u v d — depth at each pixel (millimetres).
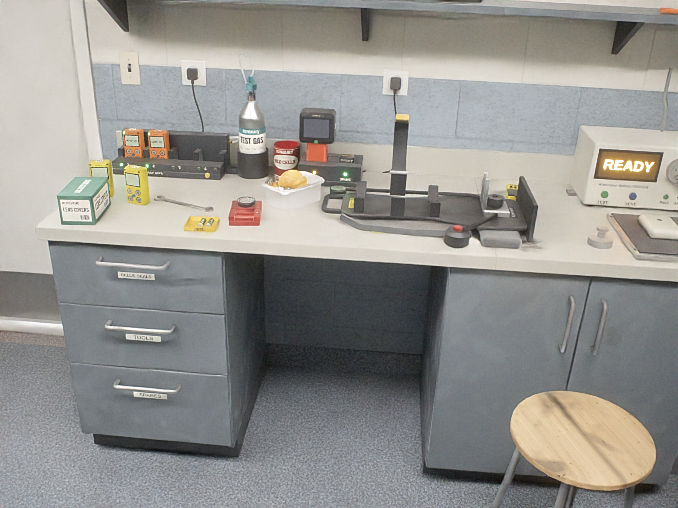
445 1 2003
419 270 2587
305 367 2817
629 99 2240
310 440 2418
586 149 2159
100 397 2169
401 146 2166
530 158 2338
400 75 2261
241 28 2248
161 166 2275
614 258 1827
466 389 2032
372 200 2051
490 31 2185
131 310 2011
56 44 2478
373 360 2779
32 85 2555
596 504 2177
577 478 1466
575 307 1879
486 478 2273
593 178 2117
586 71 2213
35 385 2646
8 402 2545
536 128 2310
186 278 1946
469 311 1913
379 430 2478
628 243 1885
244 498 2161
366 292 2649
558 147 2333
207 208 2044
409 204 2030
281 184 2055
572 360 1968
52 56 2499
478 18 2172
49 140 2648
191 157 2370
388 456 2356
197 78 2309
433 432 2114
